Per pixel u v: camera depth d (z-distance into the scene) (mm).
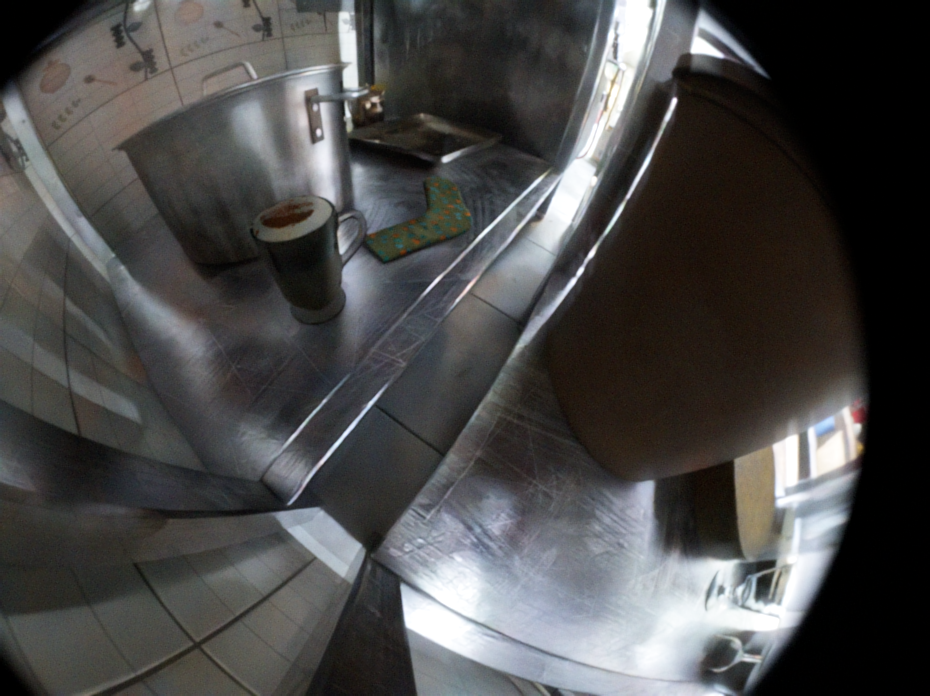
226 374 273
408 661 70
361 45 469
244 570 194
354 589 121
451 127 624
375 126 560
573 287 249
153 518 71
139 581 86
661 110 85
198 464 319
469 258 348
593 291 194
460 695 148
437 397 475
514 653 149
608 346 176
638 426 160
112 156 296
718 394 85
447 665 213
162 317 313
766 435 53
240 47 311
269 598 180
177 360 281
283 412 256
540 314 309
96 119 178
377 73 642
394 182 446
